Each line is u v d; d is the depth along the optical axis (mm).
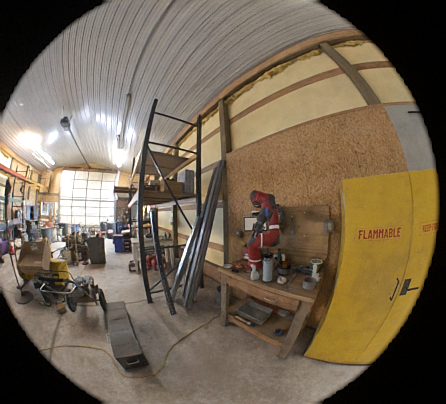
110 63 1182
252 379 369
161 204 4188
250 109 1890
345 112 678
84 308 908
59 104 1458
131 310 1285
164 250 3837
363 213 433
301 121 1243
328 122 873
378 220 341
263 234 1187
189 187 2368
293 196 1277
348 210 519
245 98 1964
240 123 2092
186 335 1005
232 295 1890
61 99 1363
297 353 520
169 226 4659
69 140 3373
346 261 486
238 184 1936
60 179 4929
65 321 464
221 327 1164
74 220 5556
